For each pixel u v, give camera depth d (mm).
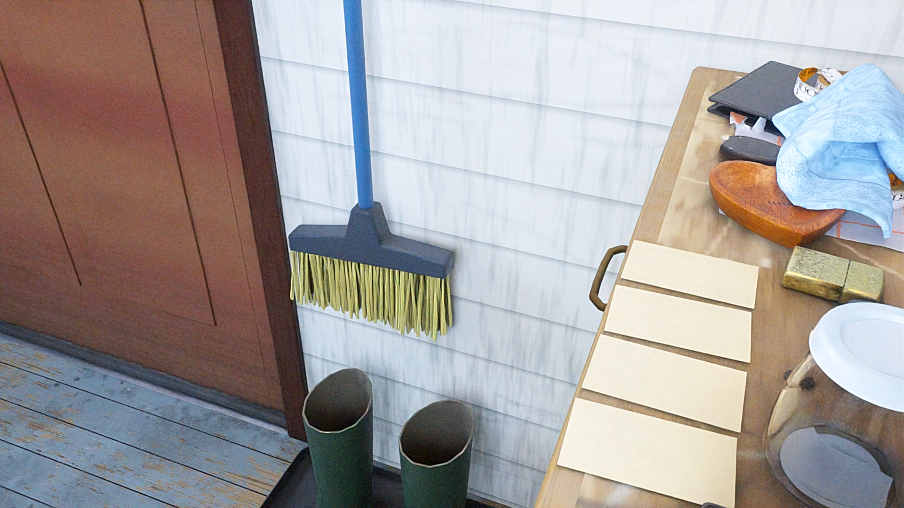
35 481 1455
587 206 994
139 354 1617
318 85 1052
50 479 1459
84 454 1507
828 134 557
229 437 1542
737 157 625
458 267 1137
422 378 1308
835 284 484
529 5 876
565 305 1099
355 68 936
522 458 1323
